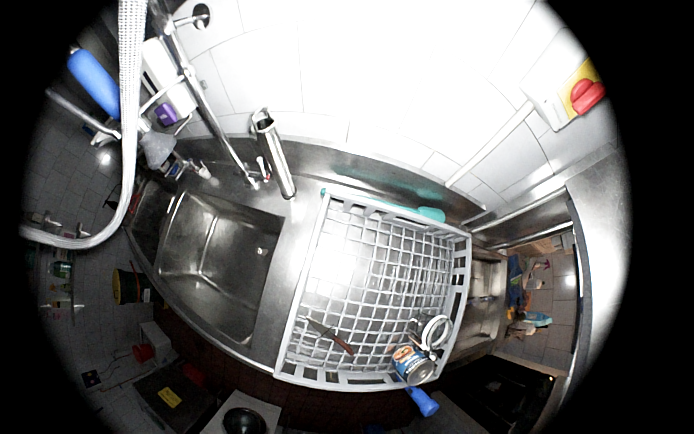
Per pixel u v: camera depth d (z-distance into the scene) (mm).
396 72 129
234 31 67
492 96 64
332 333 294
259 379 740
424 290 343
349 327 317
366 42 95
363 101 205
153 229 566
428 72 104
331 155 348
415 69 110
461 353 226
